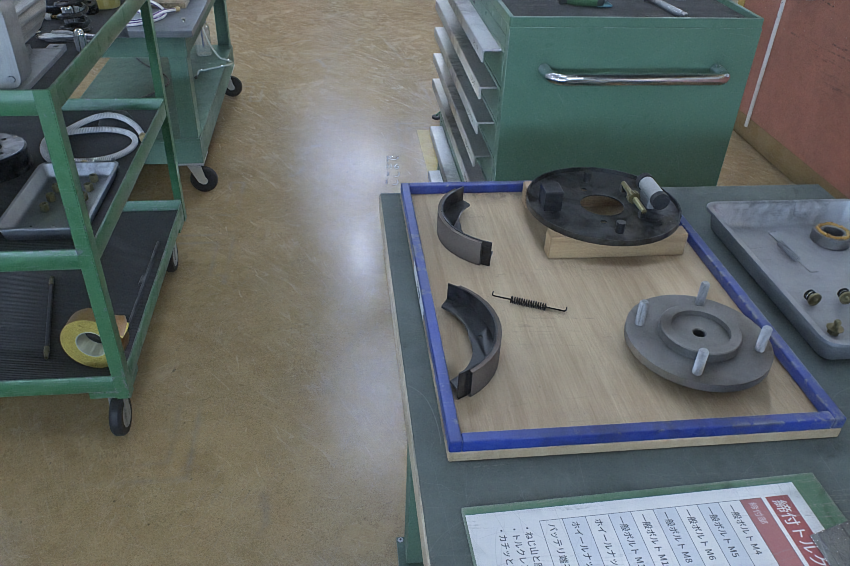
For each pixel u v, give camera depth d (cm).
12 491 158.1
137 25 234.5
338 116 337.9
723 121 138.2
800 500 62.8
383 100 356.4
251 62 397.0
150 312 183.0
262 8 488.8
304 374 192.2
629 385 73.0
